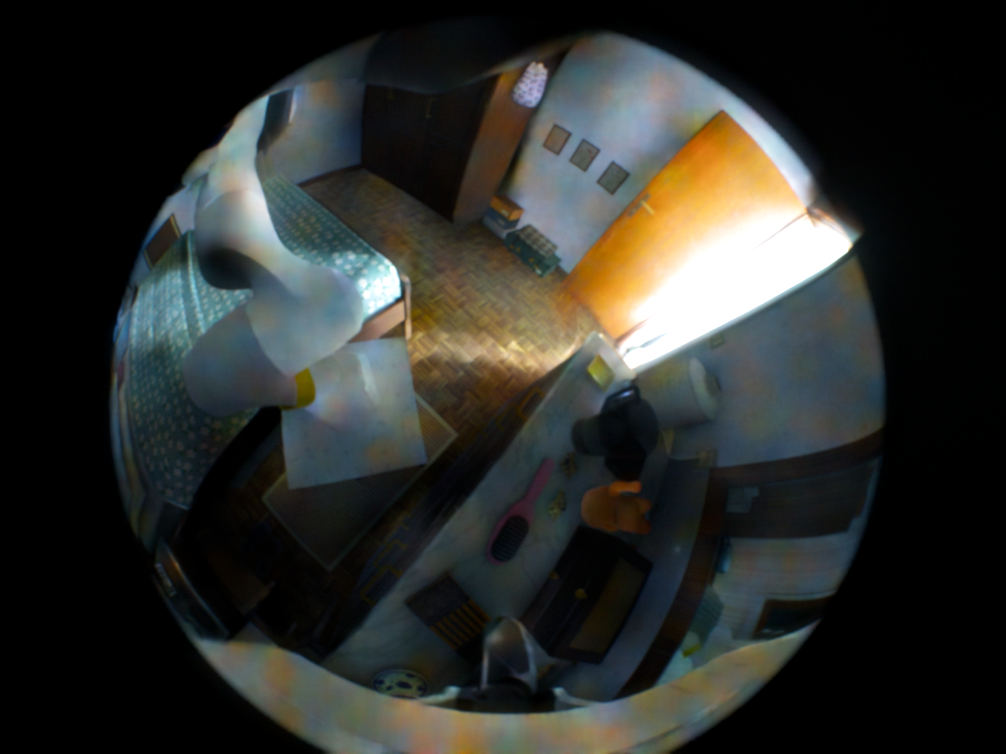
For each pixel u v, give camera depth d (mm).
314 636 425
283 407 261
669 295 1406
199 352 102
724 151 388
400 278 836
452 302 1485
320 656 362
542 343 1679
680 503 469
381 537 942
